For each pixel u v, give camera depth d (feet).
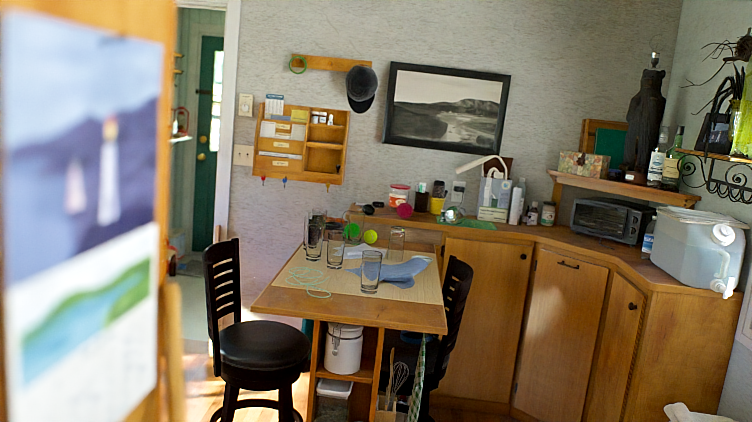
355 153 10.896
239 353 7.376
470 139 10.568
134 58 2.070
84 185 1.831
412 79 10.439
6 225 1.477
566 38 10.310
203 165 17.821
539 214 10.882
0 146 1.470
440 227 9.790
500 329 10.038
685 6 9.961
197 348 11.938
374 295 7.001
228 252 8.216
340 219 10.714
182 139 16.764
